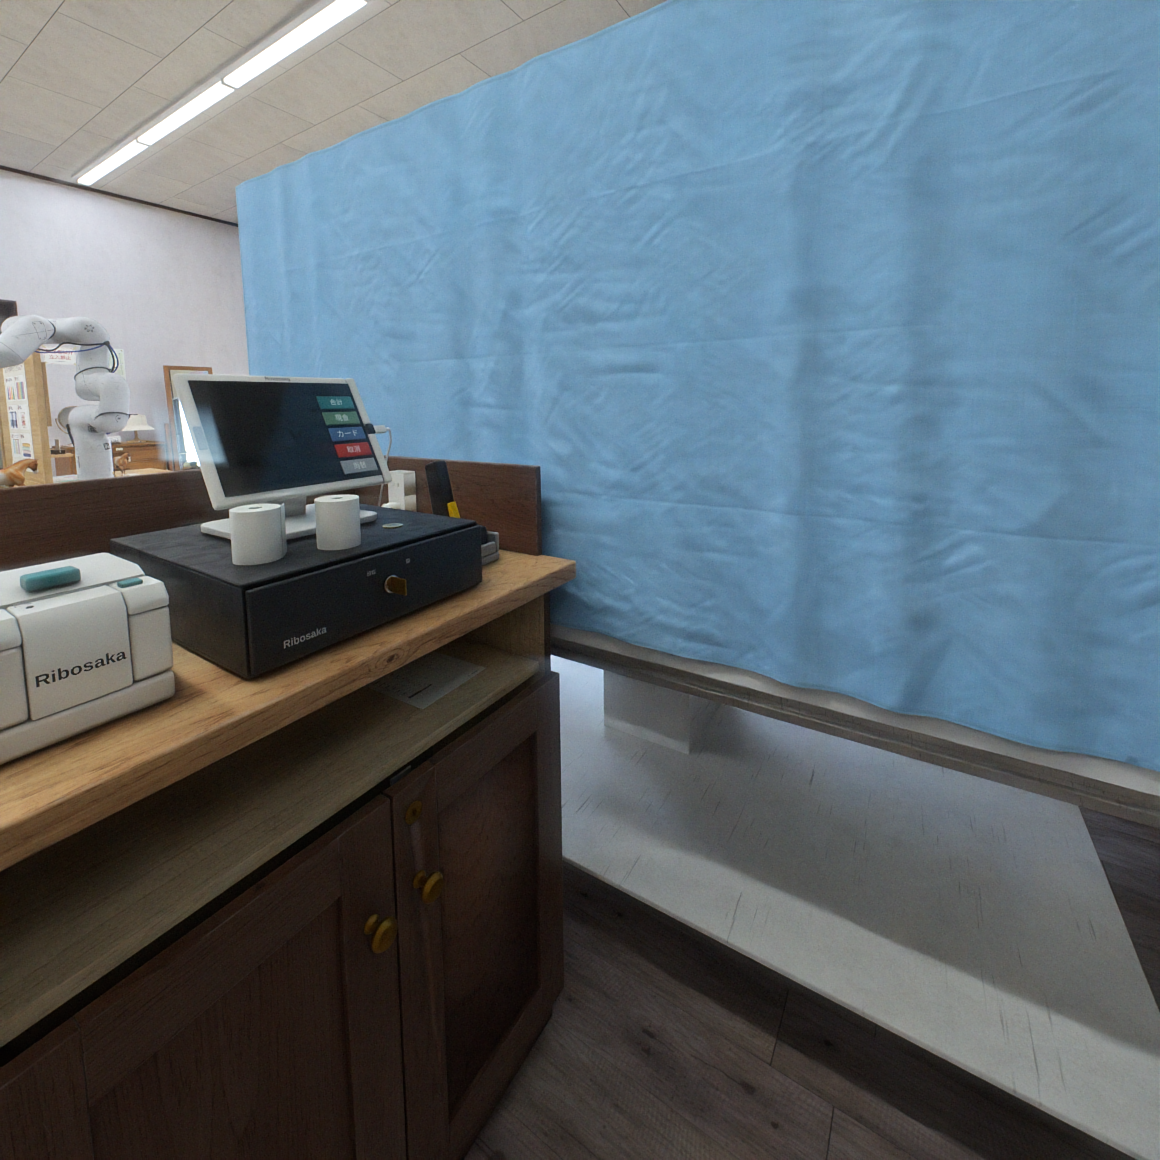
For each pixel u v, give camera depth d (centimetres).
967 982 87.7
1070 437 60.5
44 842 37.6
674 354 84.0
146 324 522.0
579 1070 96.0
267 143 406.2
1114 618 60.4
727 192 78.1
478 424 107.8
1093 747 62.2
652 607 89.8
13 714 41.5
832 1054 97.8
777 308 75.2
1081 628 61.6
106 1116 44.4
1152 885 130.5
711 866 110.1
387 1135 67.9
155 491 91.7
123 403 185.1
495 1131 88.1
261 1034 54.8
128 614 47.8
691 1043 99.8
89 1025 42.6
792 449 75.4
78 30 281.8
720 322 80.3
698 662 87.8
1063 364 60.2
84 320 178.8
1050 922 97.5
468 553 77.1
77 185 475.3
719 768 139.3
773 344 76.0
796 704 81.1
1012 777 67.9
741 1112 90.0
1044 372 61.1
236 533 58.7
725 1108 90.6
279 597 54.7
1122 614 60.0
